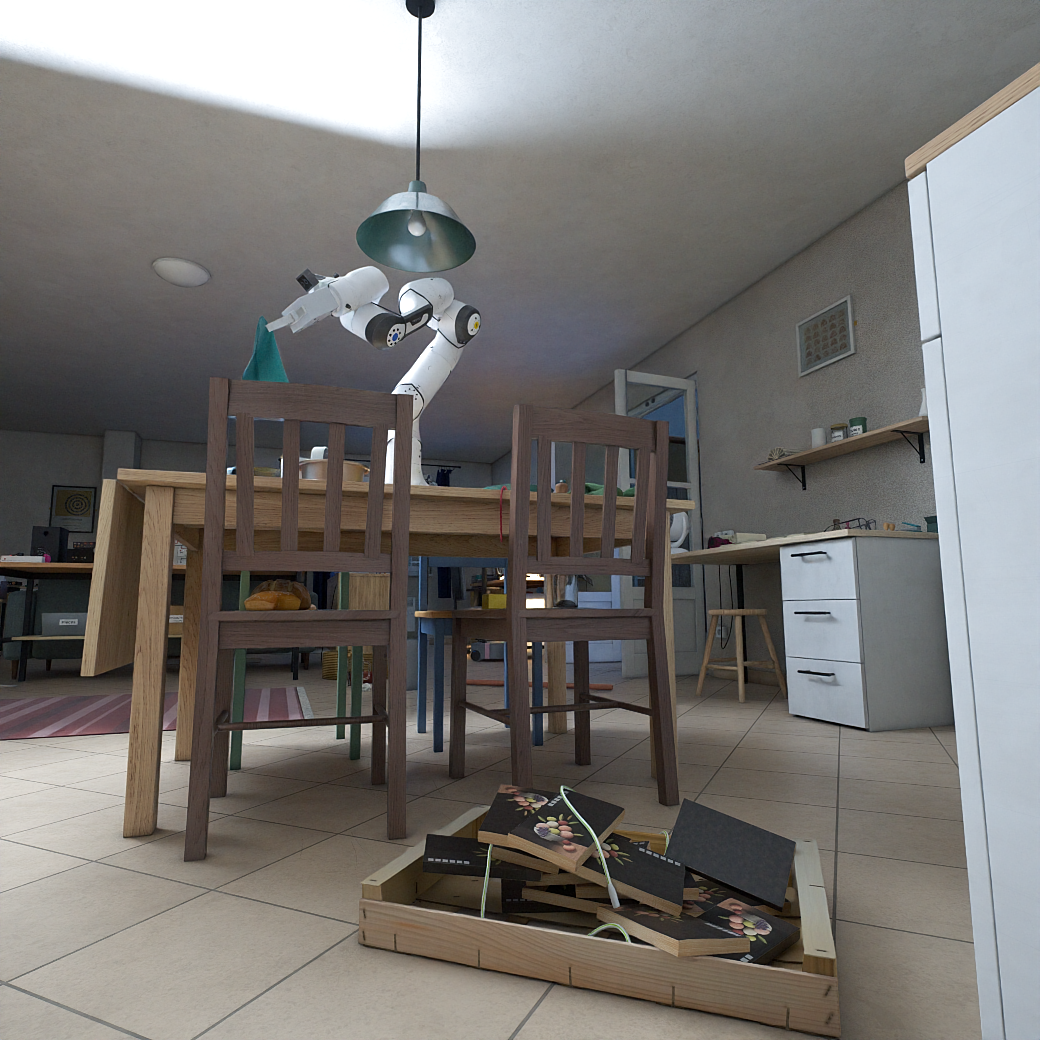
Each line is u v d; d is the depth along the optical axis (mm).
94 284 4260
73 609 4734
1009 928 479
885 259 3354
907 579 2639
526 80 2637
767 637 3458
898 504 3230
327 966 870
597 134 2940
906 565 2646
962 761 518
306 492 1568
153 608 1436
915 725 2561
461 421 7407
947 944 918
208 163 3115
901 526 3209
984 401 511
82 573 4671
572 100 2743
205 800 1265
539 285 4307
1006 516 492
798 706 2801
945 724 2611
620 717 2853
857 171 3199
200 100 2731
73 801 1635
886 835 1358
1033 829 466
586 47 2484
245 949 915
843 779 1802
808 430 3803
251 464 1363
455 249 2282
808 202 3442
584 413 1591
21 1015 768
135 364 5643
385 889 983
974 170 525
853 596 2555
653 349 5382
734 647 4342
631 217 3565
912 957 884
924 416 2908
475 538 2494
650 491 1686
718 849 1043
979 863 503
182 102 2741
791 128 2910
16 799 1656
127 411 6965
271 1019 758
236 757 1954
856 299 3516
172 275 4021
